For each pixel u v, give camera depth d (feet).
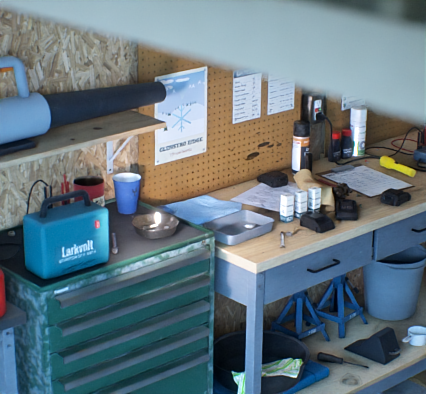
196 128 14.560
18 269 12.151
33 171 13.168
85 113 12.763
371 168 15.845
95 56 13.322
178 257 12.756
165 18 3.318
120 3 3.449
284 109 15.504
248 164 15.340
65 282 11.846
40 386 12.091
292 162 15.608
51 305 11.799
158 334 12.898
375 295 16.679
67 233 11.880
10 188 13.019
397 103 2.780
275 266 13.326
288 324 16.624
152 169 14.273
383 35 2.764
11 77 12.648
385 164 15.833
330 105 16.097
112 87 13.102
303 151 15.476
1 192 12.953
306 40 2.947
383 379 15.325
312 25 2.921
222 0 3.135
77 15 3.615
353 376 15.248
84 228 11.996
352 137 16.285
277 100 15.373
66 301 11.767
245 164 15.303
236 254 13.167
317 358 15.610
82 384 12.348
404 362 15.598
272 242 13.492
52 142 12.587
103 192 13.268
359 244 14.233
